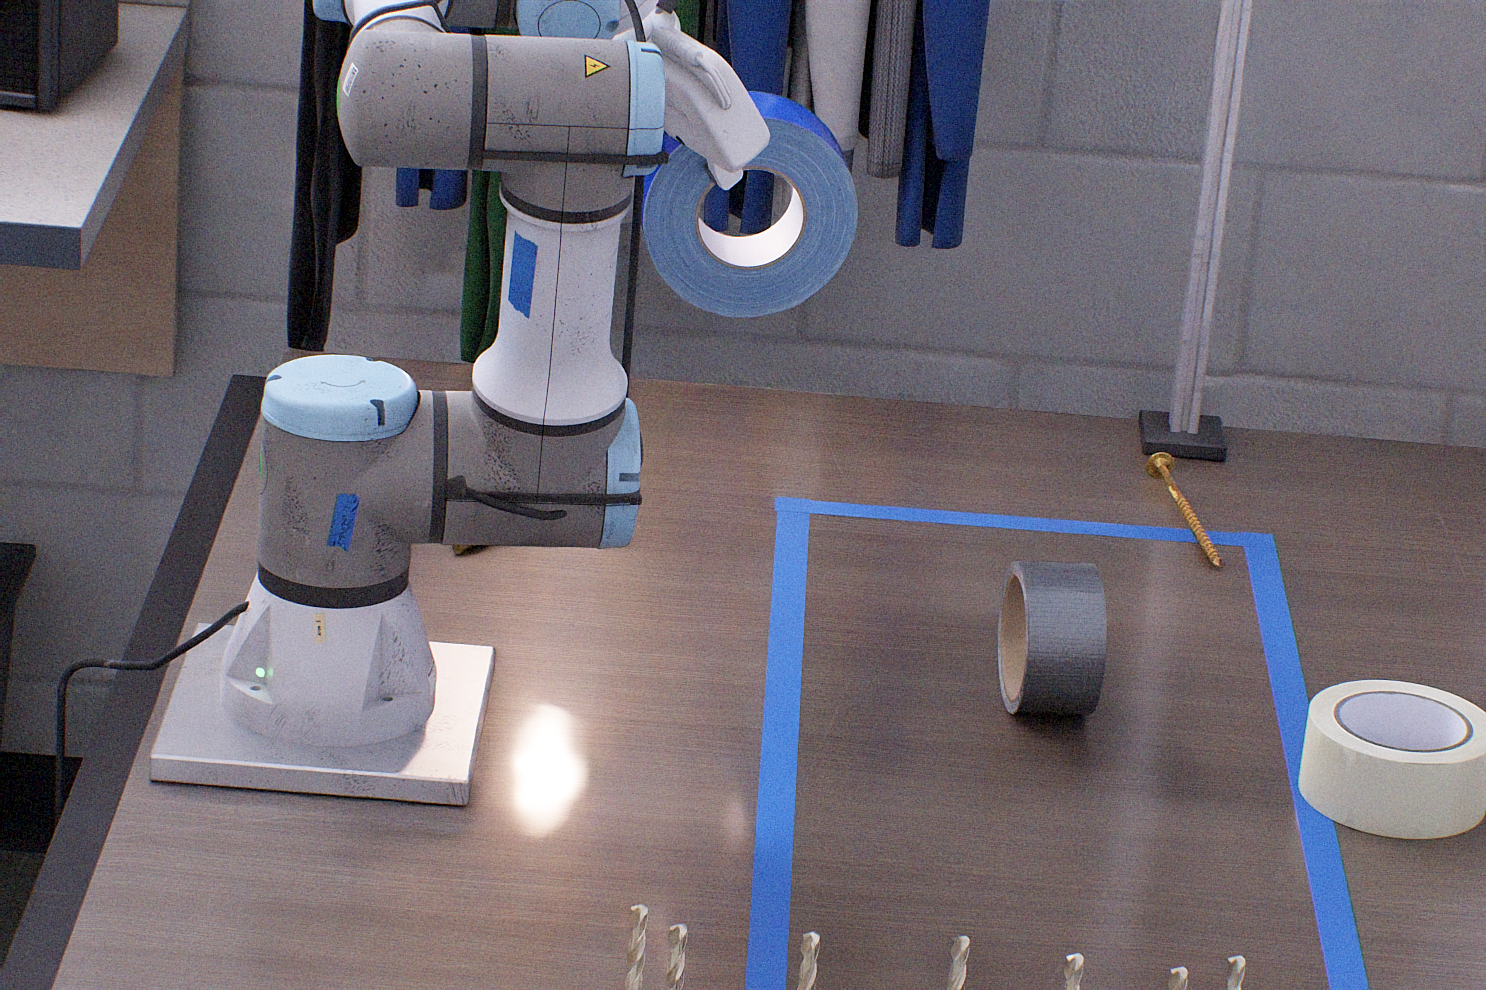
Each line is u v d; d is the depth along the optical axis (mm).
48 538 3894
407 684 2463
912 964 2292
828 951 2299
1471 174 3737
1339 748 2477
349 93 2279
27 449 3859
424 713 2477
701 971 2267
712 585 2739
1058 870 2408
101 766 2441
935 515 2875
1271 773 2546
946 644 2682
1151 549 2851
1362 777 2472
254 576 2696
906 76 3258
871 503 2887
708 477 2907
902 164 3311
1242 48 2910
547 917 2309
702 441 2967
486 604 2684
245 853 2350
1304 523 2914
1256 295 3785
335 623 2429
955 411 3059
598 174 2308
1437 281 3777
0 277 3719
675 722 2547
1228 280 3779
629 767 2486
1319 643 2729
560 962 2264
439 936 2280
